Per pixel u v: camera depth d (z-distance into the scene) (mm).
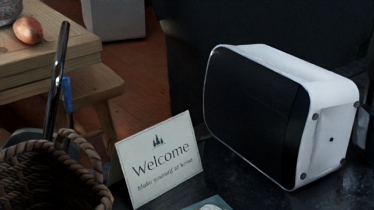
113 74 2209
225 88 841
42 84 1704
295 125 724
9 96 1648
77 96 2035
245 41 1675
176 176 794
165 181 781
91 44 1749
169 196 773
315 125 722
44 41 1738
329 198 772
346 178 814
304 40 1655
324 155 767
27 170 701
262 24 1638
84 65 1780
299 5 1594
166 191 784
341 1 1576
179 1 1623
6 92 1636
